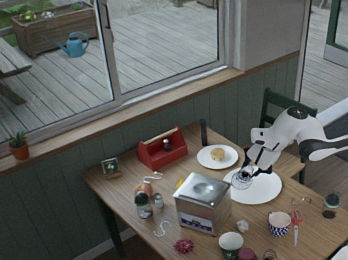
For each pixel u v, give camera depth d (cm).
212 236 165.7
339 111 388.7
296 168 249.2
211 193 158.8
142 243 242.4
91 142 193.5
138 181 190.4
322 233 170.9
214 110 250.8
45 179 182.2
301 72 302.6
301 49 288.9
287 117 135.6
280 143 141.0
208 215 157.3
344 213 181.7
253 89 270.0
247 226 169.0
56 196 191.1
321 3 651.7
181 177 195.2
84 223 212.4
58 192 191.0
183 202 157.6
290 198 188.1
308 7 272.2
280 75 285.0
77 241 214.0
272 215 167.1
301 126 137.6
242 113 273.1
